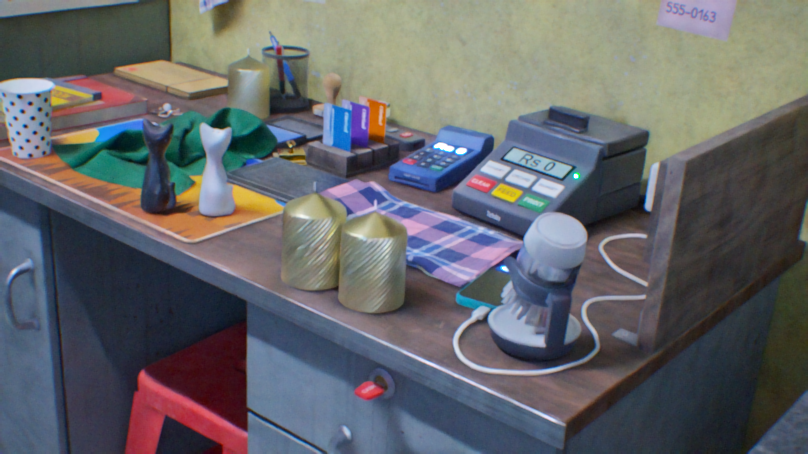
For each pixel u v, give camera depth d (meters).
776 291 1.308
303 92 1.762
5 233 1.479
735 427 1.351
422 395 1.005
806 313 1.323
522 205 1.243
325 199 1.070
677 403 1.132
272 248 1.178
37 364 1.525
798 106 1.116
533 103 1.509
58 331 1.492
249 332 1.161
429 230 1.231
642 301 1.099
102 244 1.499
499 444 0.955
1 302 1.548
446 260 1.148
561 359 0.969
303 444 1.153
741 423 1.368
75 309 1.496
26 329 1.479
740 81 1.297
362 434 1.080
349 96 1.748
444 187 1.394
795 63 1.246
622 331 1.024
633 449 1.065
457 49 1.573
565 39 1.445
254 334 1.156
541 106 1.501
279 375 1.147
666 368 1.069
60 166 1.392
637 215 1.345
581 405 0.894
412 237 1.207
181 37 2.000
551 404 0.893
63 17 1.822
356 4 1.682
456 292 1.095
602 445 0.992
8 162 1.397
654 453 1.122
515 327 0.978
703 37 1.313
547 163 1.287
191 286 1.666
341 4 1.703
